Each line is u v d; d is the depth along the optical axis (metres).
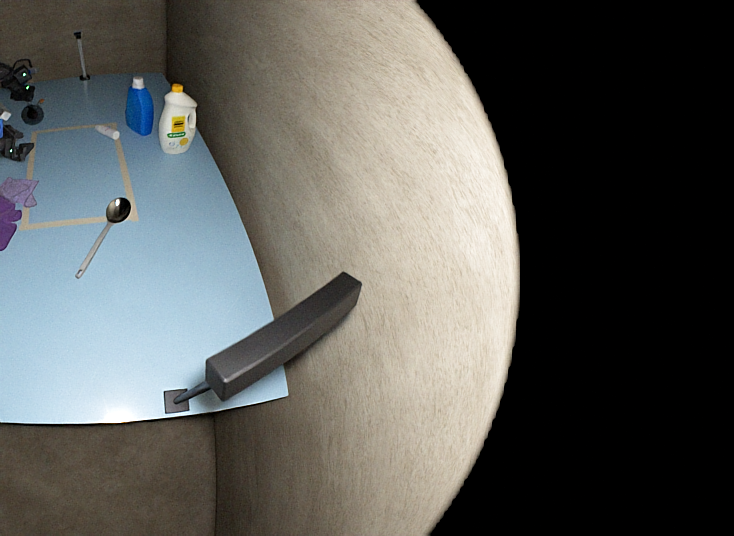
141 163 1.105
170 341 0.767
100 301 0.852
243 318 0.761
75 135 1.249
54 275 0.913
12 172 1.176
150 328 0.793
